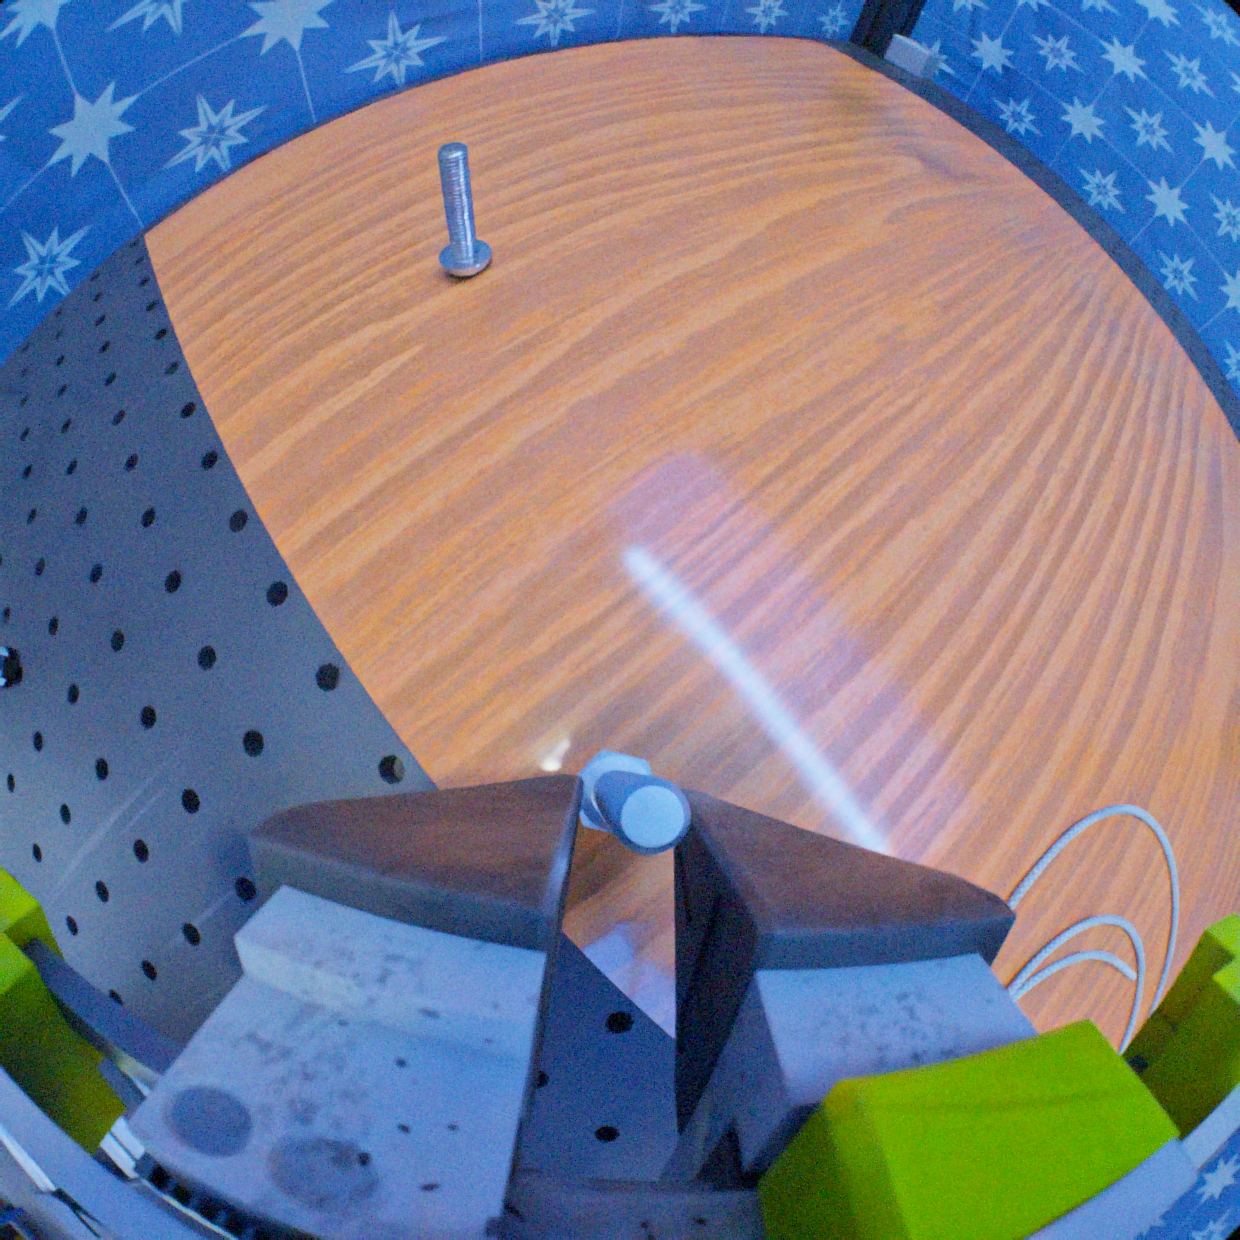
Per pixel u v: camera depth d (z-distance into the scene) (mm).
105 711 106
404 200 153
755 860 54
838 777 120
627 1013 111
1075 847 121
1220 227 141
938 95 264
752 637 126
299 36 115
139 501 120
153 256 142
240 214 149
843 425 143
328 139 165
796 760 120
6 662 97
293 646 116
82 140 77
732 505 133
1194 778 131
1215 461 184
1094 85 147
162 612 114
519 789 77
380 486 126
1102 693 134
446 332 139
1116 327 192
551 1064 99
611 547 128
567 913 108
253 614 117
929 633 131
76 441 122
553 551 126
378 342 136
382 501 125
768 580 130
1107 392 172
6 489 114
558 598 124
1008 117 254
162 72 80
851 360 150
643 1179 91
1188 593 151
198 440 126
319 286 140
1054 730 129
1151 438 171
